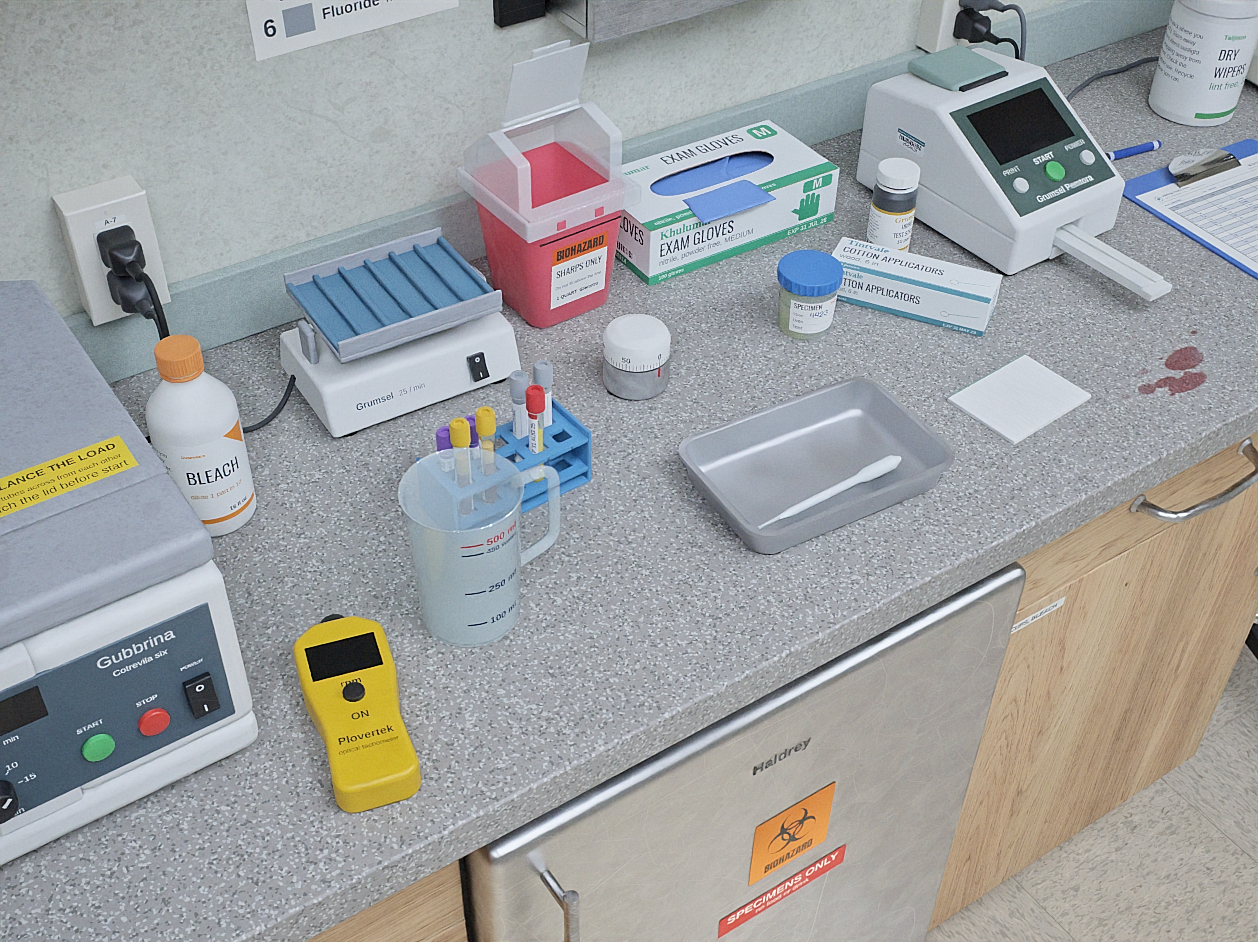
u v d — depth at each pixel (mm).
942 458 1259
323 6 1282
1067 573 1430
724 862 1270
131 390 1351
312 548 1201
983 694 1380
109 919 944
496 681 1098
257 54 1273
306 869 974
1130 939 1963
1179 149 1724
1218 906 2003
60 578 873
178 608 914
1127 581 1527
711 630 1141
